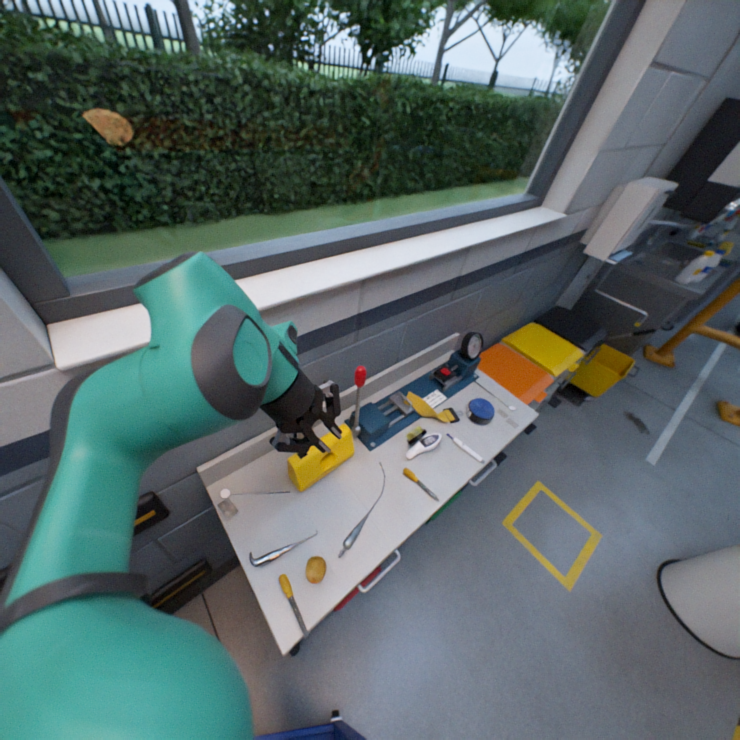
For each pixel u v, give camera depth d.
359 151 5.231
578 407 2.430
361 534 0.828
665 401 2.595
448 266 1.005
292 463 0.833
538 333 1.847
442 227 1.024
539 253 1.434
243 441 0.884
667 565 1.653
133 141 3.418
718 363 3.068
